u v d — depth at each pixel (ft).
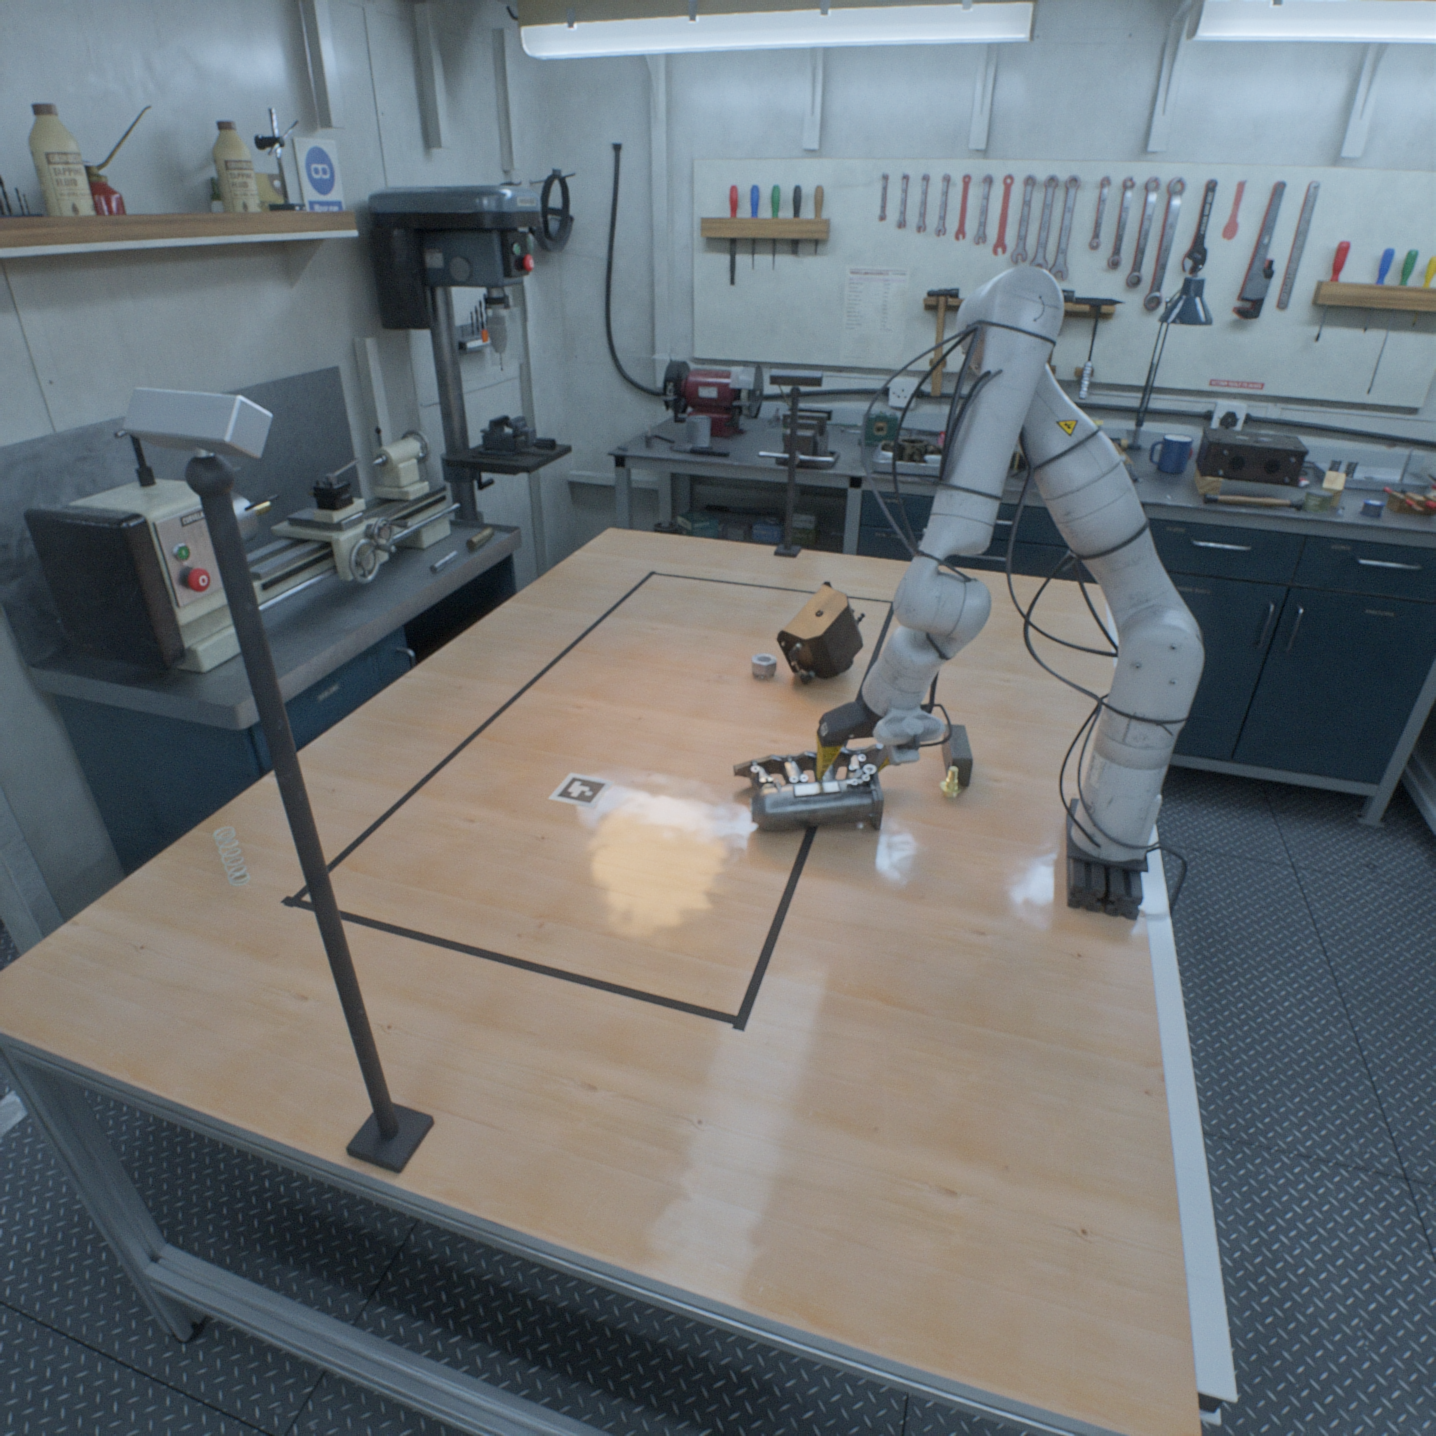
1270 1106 5.721
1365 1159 5.373
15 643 5.006
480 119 8.524
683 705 5.298
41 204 4.798
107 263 5.235
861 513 8.539
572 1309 4.646
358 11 6.774
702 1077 3.030
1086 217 8.600
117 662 5.242
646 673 5.657
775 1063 3.082
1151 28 7.795
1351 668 7.825
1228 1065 6.011
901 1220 2.592
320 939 3.584
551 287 10.382
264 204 6.133
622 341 10.661
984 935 3.633
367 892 3.835
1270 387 8.796
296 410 6.783
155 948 3.523
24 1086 3.411
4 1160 5.298
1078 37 7.990
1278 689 8.111
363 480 7.813
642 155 9.612
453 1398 3.643
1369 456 8.777
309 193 6.619
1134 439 9.296
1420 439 8.643
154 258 5.528
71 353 5.125
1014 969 3.469
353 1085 2.983
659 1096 2.963
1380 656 7.701
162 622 4.645
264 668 1.955
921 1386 2.353
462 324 8.831
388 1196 2.814
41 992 3.307
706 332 10.245
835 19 6.605
